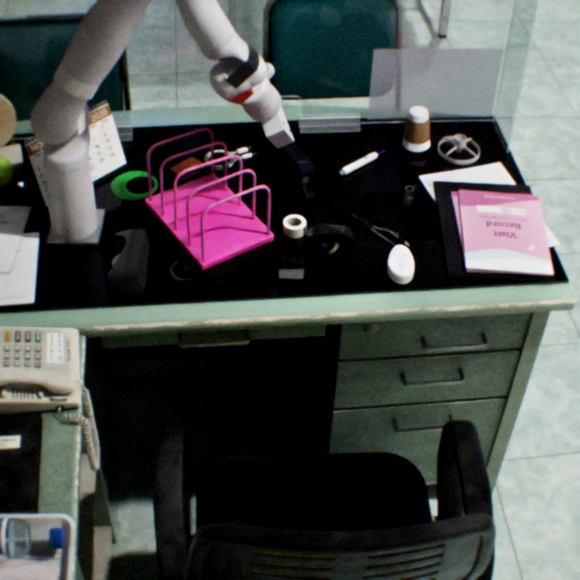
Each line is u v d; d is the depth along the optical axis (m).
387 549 1.240
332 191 2.109
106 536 2.216
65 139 1.768
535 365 2.764
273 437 2.553
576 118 3.720
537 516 2.388
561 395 2.683
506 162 2.212
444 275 1.925
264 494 1.903
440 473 1.900
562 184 3.399
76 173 1.843
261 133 2.262
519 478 2.473
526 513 2.394
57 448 1.612
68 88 1.673
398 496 1.908
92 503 1.940
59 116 1.720
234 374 2.703
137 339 1.878
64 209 1.896
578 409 2.646
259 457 1.977
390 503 1.895
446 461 1.898
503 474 2.482
